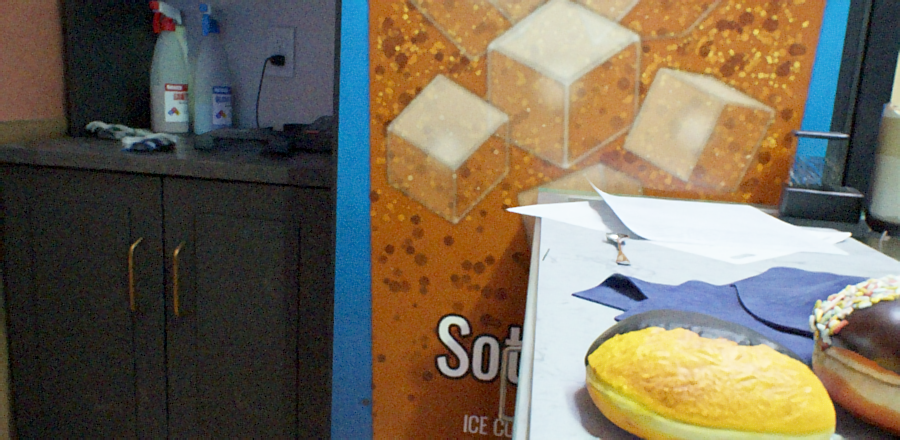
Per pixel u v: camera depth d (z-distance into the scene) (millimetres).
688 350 285
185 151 1365
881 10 920
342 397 1123
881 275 595
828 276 548
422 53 1007
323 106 1761
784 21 935
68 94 1541
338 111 1039
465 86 1007
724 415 265
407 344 1091
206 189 1271
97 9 1538
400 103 1024
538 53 985
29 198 1322
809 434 263
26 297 1362
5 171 1318
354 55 1020
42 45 1450
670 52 962
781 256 646
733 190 984
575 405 319
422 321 1081
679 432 269
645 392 278
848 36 929
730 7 941
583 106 990
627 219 763
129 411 1373
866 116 946
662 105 976
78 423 1394
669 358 284
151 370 1354
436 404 1103
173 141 1343
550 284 512
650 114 980
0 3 1331
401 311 1083
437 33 999
